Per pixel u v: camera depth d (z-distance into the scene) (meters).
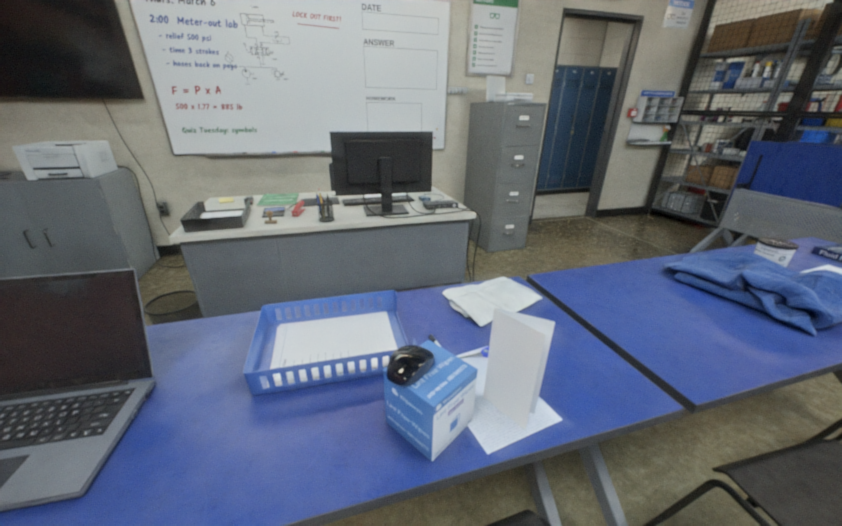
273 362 0.755
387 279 1.953
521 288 1.036
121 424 0.597
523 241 3.396
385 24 2.884
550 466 1.341
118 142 2.718
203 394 0.680
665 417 0.653
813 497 0.808
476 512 1.185
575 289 1.093
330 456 0.563
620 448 1.415
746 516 1.183
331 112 3.046
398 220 1.789
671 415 0.656
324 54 2.851
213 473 0.535
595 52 5.245
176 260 3.069
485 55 3.220
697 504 1.217
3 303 0.626
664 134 4.097
